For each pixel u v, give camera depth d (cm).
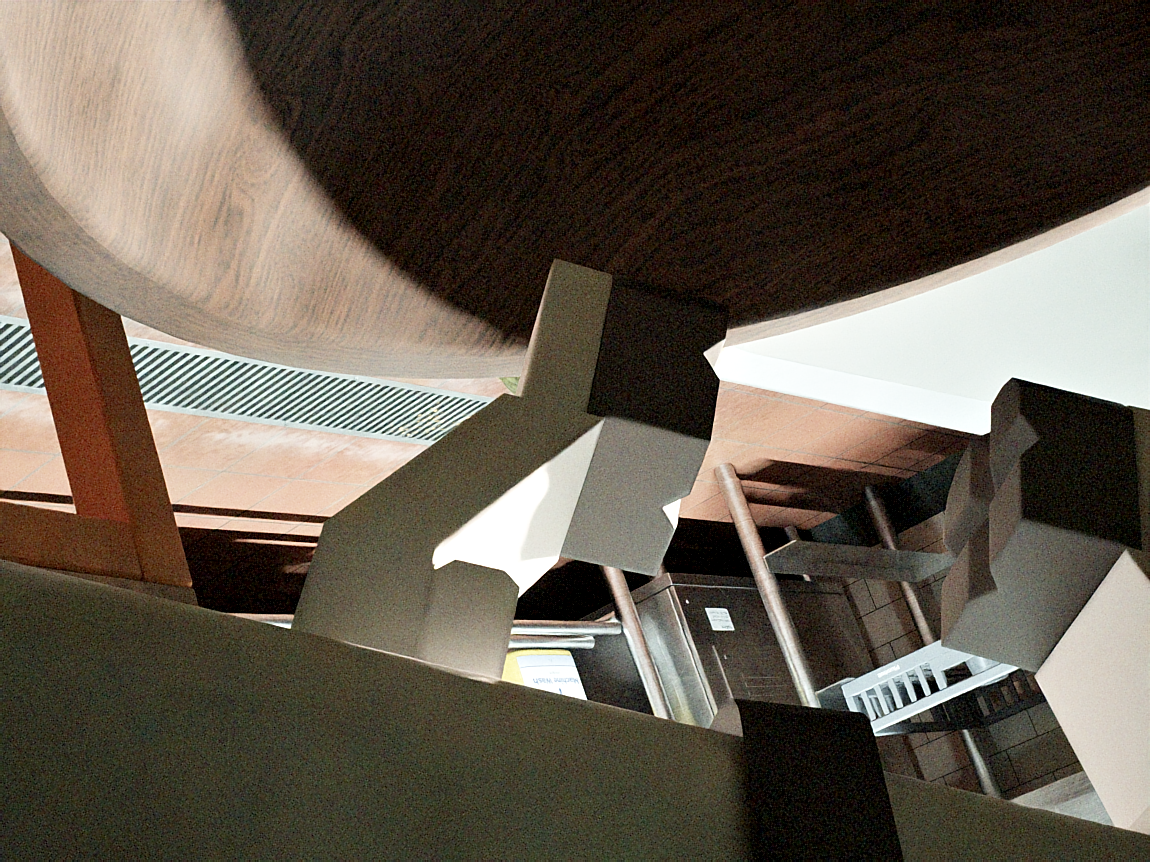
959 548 16.1
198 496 290.8
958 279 34.8
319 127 28.2
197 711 10.7
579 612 424.5
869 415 359.4
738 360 55.5
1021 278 52.2
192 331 27.3
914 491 407.1
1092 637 14.8
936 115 33.5
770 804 10.9
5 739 10.4
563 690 342.8
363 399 276.5
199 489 288.3
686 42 31.9
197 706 10.7
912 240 34.0
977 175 33.8
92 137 23.5
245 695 10.8
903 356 55.1
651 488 14.6
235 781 10.5
